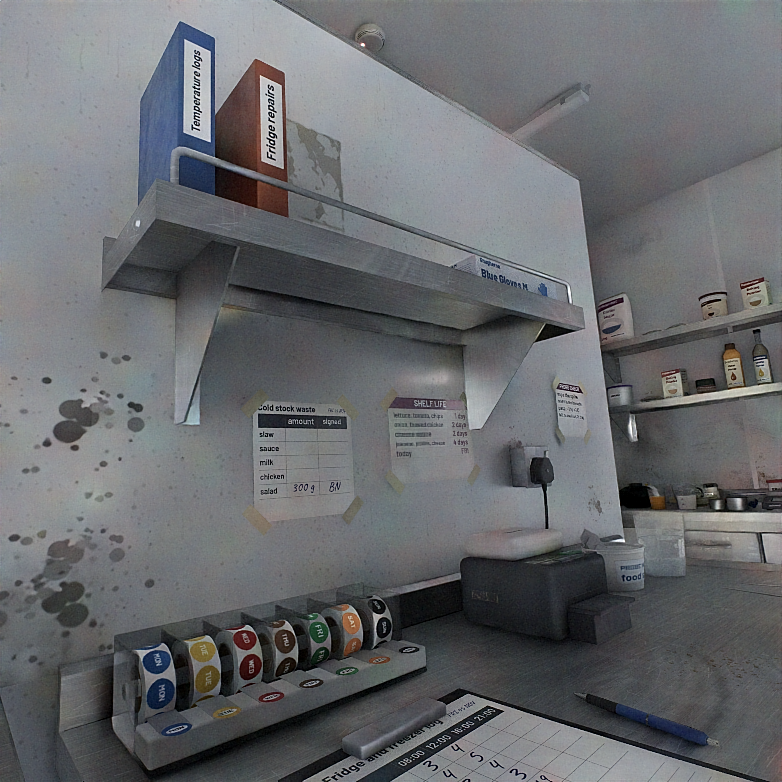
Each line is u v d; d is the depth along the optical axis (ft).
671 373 9.722
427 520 3.043
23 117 2.030
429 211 3.502
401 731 1.535
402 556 2.882
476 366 3.361
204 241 2.003
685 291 10.228
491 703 1.735
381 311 2.976
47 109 2.090
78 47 2.206
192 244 2.022
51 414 1.932
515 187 4.240
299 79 2.961
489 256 2.664
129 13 2.376
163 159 1.887
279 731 1.658
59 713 1.748
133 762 1.515
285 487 2.478
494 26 6.327
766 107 8.083
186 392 2.112
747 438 9.274
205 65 1.885
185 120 1.800
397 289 2.642
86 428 1.999
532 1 6.014
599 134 8.526
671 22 6.409
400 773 1.357
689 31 6.559
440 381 3.303
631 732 1.519
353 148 3.145
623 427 10.657
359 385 2.882
